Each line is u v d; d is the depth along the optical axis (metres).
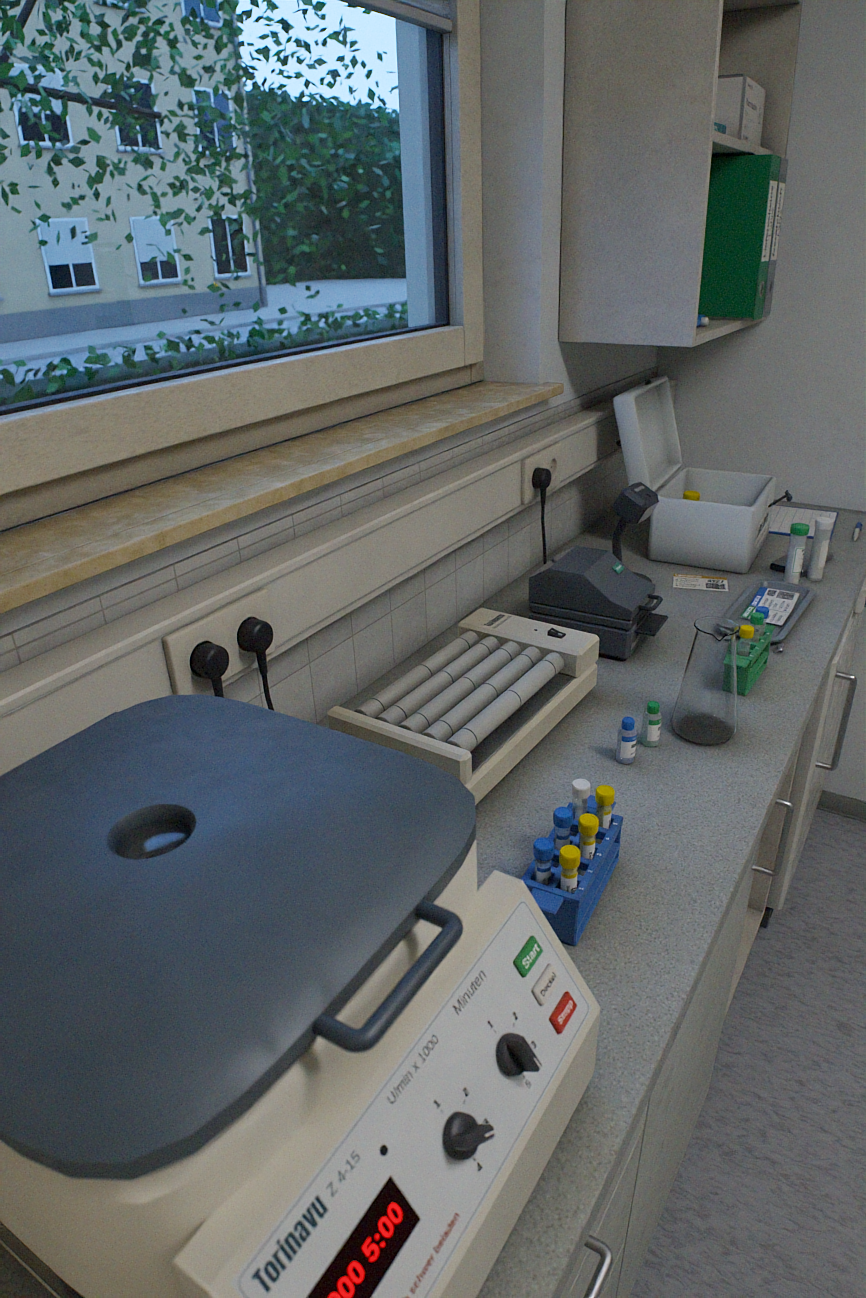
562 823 0.830
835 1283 1.288
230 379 1.051
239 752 0.642
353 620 1.223
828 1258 1.323
